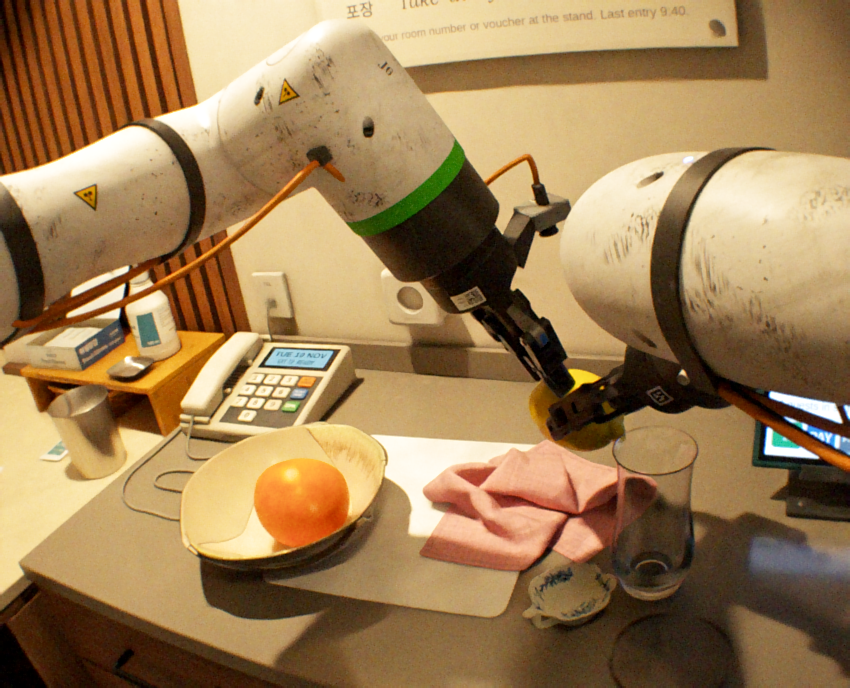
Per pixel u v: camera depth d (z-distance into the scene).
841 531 0.649
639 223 0.309
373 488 0.782
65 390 1.215
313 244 1.088
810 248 0.229
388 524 0.787
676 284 0.286
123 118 1.132
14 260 0.387
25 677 1.134
